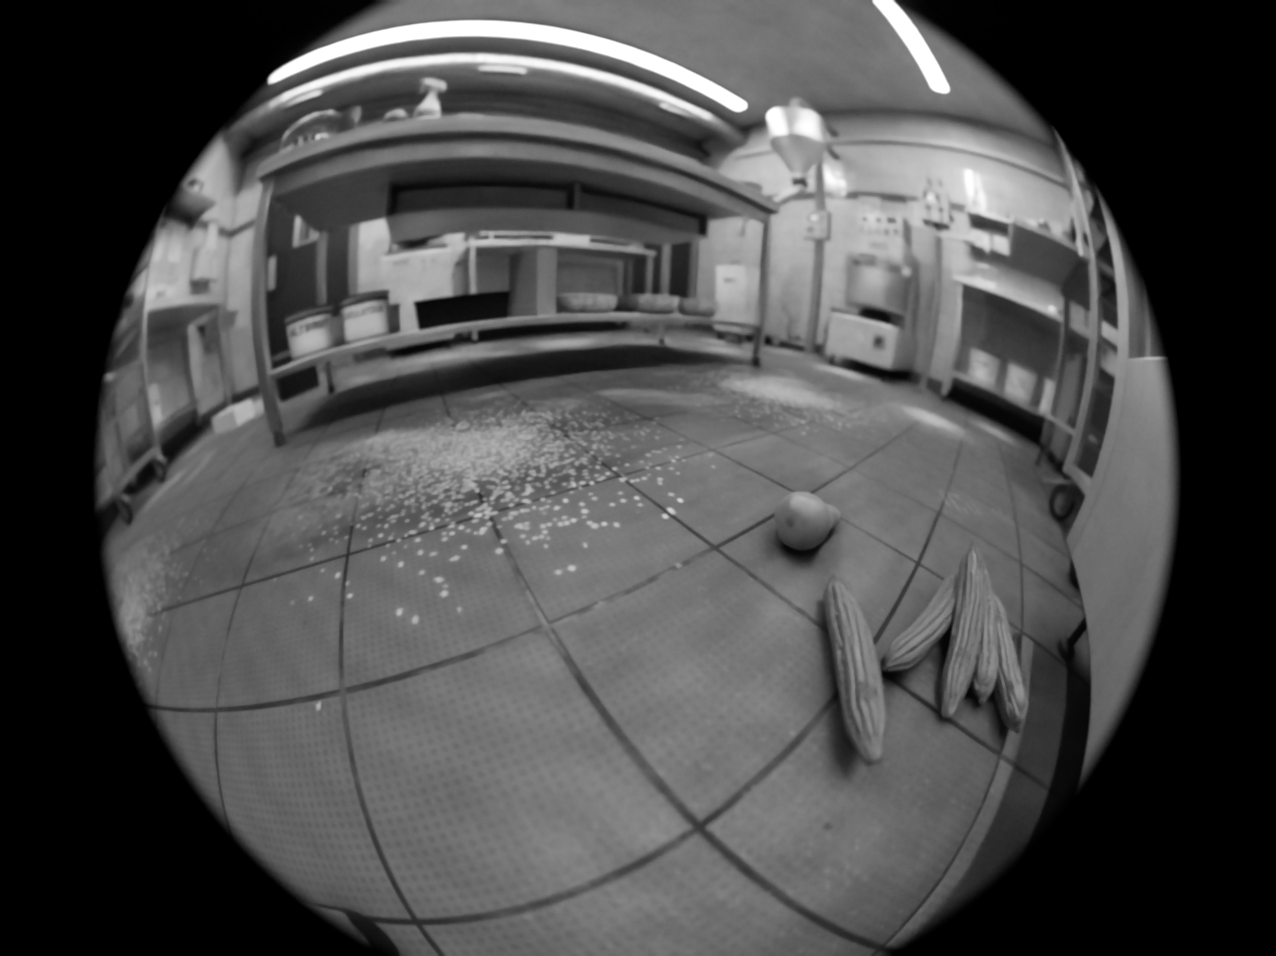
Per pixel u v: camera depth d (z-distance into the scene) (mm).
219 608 158
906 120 1025
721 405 890
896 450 684
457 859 83
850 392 1284
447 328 813
